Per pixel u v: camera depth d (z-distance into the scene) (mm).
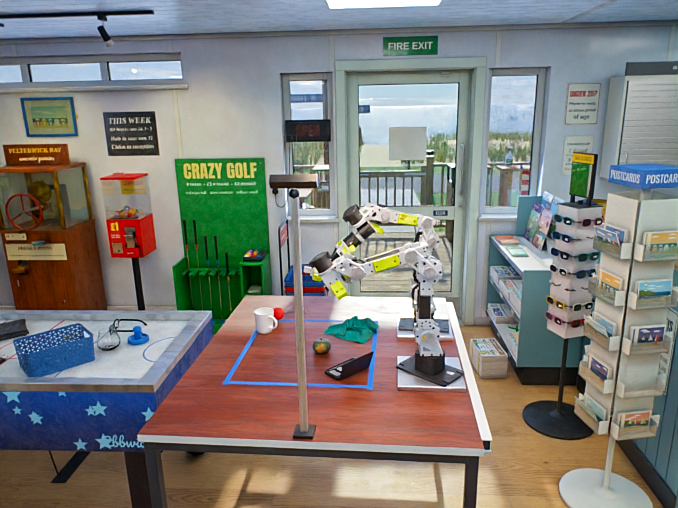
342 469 2748
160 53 4151
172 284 4550
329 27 3811
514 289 3664
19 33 3797
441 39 3911
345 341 2179
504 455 2832
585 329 2356
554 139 4057
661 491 2463
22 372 2206
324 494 2573
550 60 3909
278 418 1648
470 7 3135
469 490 1534
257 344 2168
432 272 1746
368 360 1926
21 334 2551
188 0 2770
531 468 2727
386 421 1621
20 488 2657
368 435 1554
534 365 3471
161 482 1649
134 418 2063
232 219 4352
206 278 4501
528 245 3954
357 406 1705
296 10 3118
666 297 2122
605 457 2799
